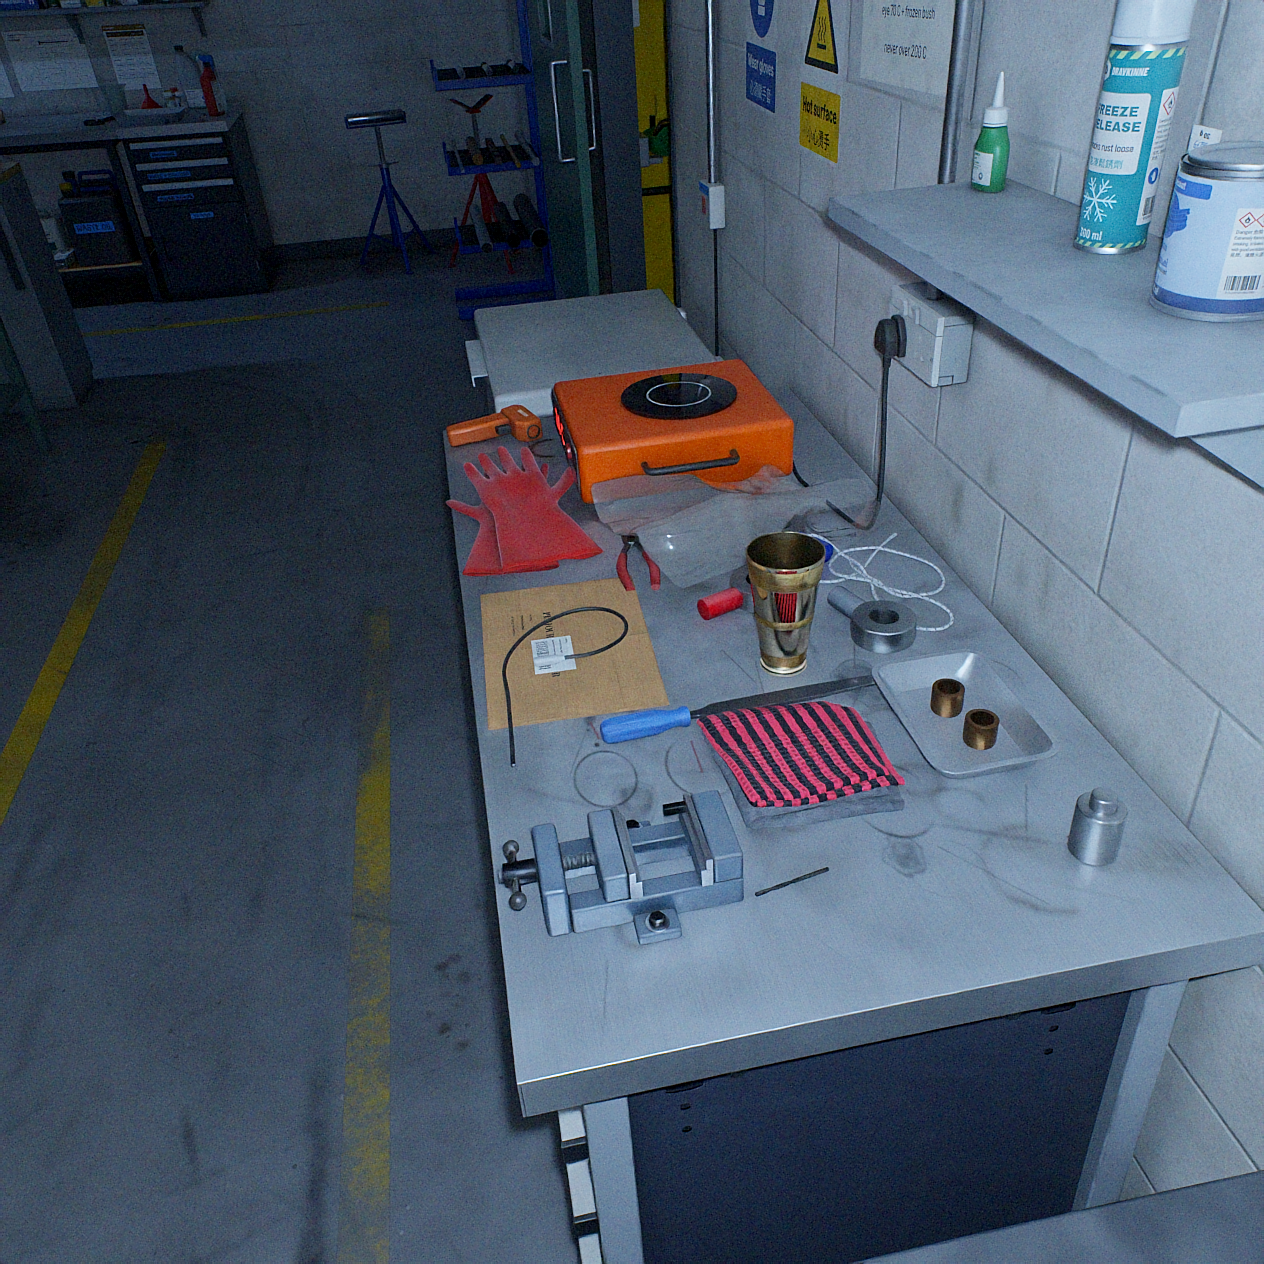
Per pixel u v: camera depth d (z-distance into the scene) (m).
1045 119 1.100
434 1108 1.788
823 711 1.180
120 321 5.651
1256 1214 0.745
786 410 1.964
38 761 2.618
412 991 1.985
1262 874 0.953
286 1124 1.782
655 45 4.058
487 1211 1.642
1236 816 0.974
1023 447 1.236
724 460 1.625
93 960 2.095
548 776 1.157
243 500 3.775
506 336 2.474
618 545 1.577
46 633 3.107
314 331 5.348
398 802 2.416
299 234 6.458
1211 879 0.989
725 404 1.701
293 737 2.636
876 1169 1.140
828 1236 1.194
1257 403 0.659
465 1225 1.627
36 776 2.571
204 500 3.792
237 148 5.702
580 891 1.017
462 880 2.206
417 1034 1.907
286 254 6.501
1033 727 1.143
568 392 1.801
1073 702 1.214
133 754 2.618
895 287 1.401
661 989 0.920
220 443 4.216
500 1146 1.726
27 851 2.359
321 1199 1.674
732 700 1.231
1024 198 1.098
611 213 3.826
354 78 6.091
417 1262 1.588
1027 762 1.107
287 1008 1.971
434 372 4.762
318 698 2.765
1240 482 0.902
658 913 0.962
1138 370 0.698
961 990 0.903
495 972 2.008
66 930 2.163
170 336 5.396
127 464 4.091
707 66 2.201
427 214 6.534
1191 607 0.988
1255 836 0.954
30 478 4.028
